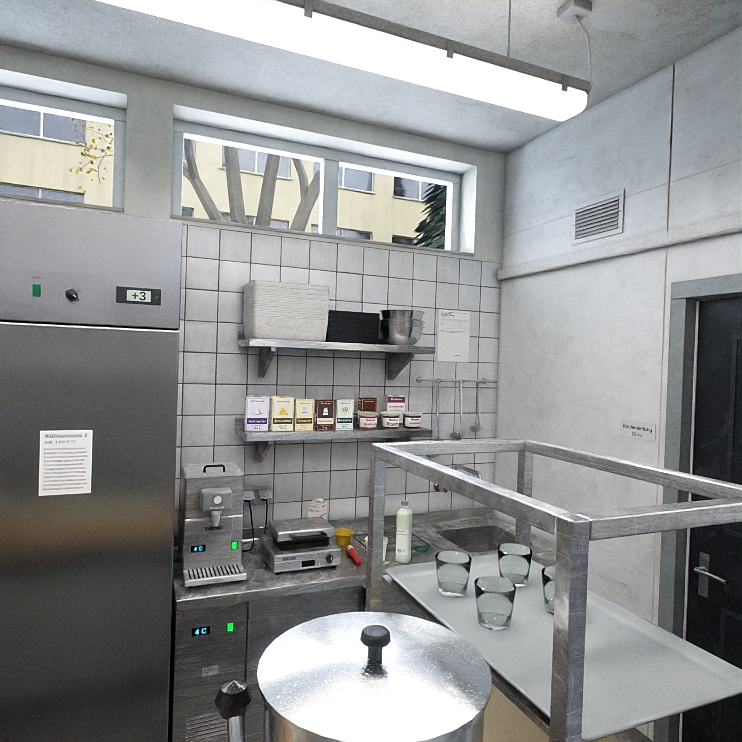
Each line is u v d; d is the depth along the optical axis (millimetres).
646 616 2329
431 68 1650
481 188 3260
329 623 661
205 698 2101
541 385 2973
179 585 2165
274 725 513
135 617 1880
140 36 2213
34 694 1767
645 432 2353
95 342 1811
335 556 2387
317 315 2586
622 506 2458
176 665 2056
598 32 2088
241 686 586
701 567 2142
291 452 2842
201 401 2660
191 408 2642
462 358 3235
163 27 2147
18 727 1751
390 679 540
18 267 1721
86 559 1816
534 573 1126
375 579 1066
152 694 1907
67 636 1800
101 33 2201
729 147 2050
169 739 2188
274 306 2503
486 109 2744
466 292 3238
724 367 2101
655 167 2345
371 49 1566
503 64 1728
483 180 3264
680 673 770
